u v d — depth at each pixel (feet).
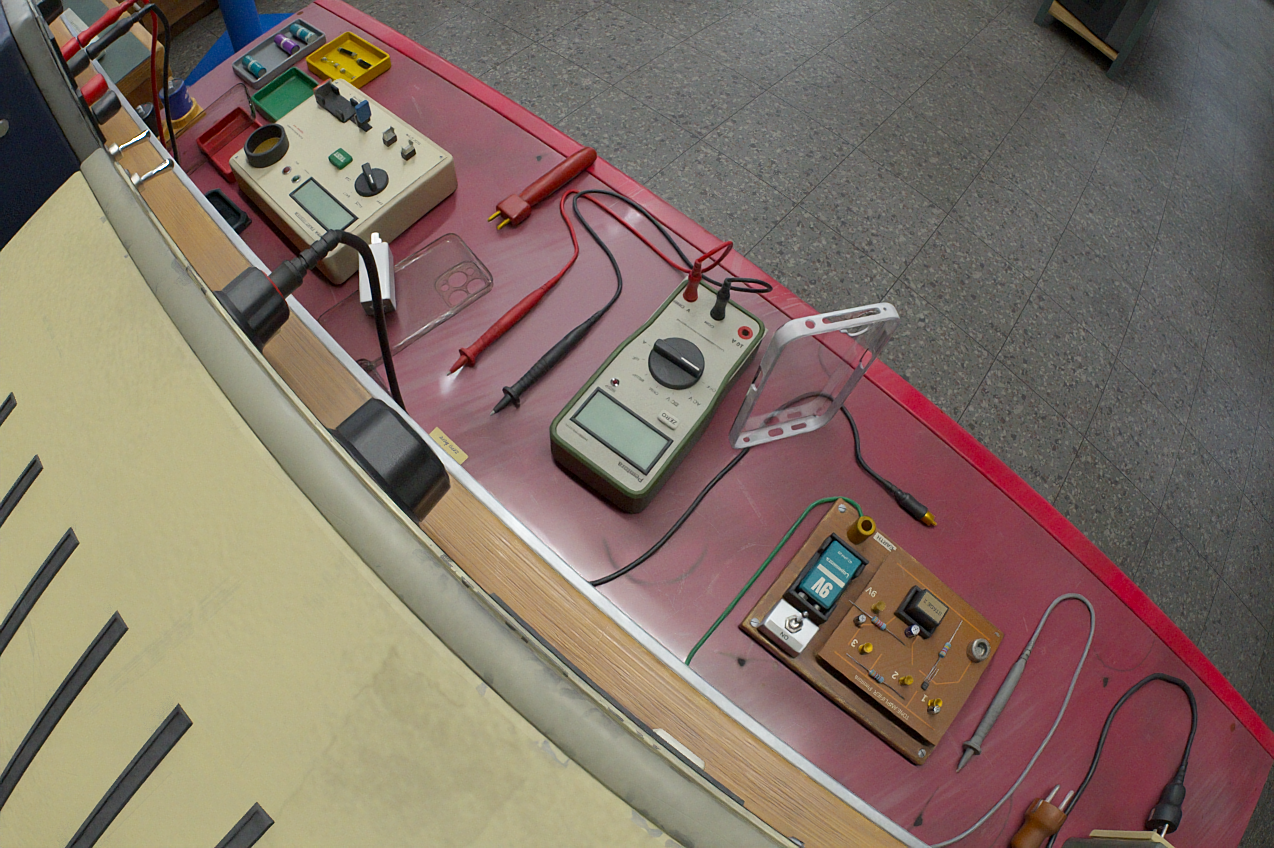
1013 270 5.651
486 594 0.352
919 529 1.834
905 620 1.622
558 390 1.897
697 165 5.707
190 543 0.324
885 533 1.822
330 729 0.298
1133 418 5.194
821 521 1.780
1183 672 1.708
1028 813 1.473
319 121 2.029
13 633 0.278
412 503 0.507
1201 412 5.328
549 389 1.896
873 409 1.964
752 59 6.380
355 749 0.295
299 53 2.337
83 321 0.367
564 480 1.801
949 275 5.530
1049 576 1.810
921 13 7.199
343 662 0.312
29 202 0.495
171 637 0.302
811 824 0.602
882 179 5.882
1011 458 4.915
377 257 1.841
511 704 0.315
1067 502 4.816
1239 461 5.170
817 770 0.628
